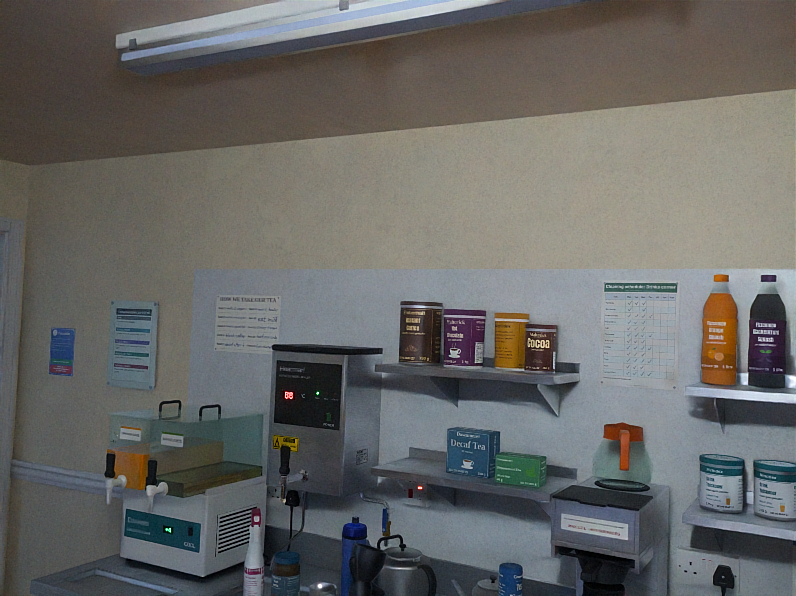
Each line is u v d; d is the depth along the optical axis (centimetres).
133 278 313.4
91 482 316.2
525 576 228.4
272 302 278.1
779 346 185.5
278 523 272.2
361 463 244.7
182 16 167.9
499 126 239.8
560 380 207.2
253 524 225.1
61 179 337.3
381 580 219.9
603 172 223.6
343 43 158.0
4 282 338.2
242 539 258.3
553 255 229.4
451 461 223.2
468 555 237.3
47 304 337.7
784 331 186.5
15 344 340.7
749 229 204.4
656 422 212.7
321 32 152.5
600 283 221.9
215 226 293.8
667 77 195.0
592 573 172.1
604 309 220.7
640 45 174.2
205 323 293.3
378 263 258.4
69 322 330.4
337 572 256.4
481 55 183.9
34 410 338.1
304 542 264.9
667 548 202.6
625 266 219.2
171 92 224.8
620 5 153.5
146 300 309.3
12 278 339.5
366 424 247.1
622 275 219.1
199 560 243.6
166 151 305.5
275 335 276.7
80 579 246.2
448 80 203.4
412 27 147.9
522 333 221.1
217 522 247.4
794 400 175.2
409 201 253.9
